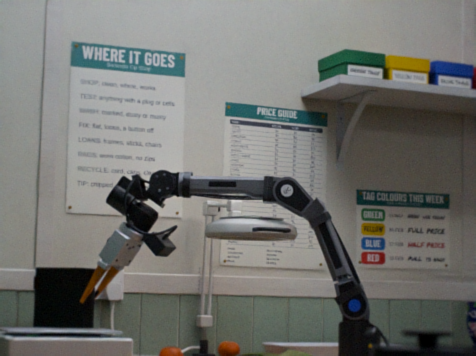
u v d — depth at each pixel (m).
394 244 2.850
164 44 2.649
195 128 2.660
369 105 2.862
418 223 2.885
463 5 3.005
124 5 2.617
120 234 2.280
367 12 2.887
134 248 2.337
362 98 2.698
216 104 2.688
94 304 2.515
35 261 2.469
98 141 2.557
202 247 2.638
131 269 2.562
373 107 2.866
